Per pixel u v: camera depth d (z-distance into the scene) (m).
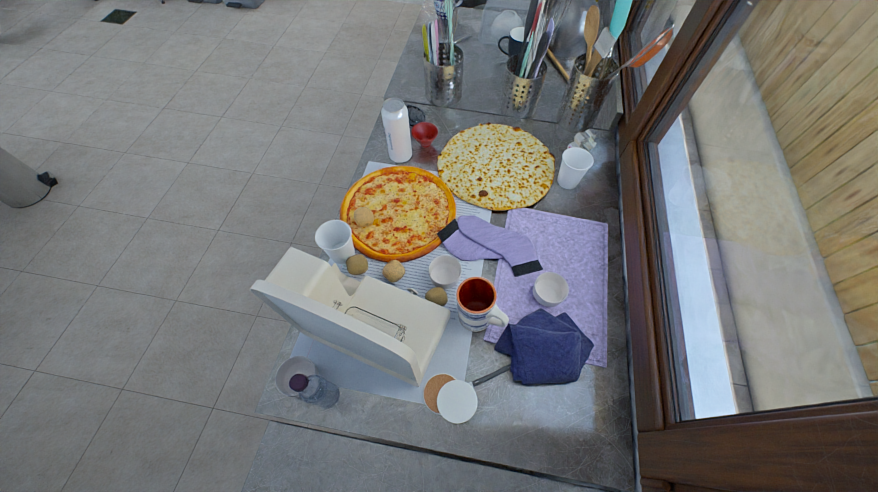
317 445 0.716
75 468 1.390
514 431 0.680
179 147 2.223
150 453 1.420
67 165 2.130
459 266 0.808
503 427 0.683
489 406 0.700
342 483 0.686
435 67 1.013
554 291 0.814
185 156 2.188
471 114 1.111
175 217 1.969
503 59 1.254
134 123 2.315
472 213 0.926
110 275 1.790
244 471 1.399
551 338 0.707
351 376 0.721
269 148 2.238
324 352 0.743
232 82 2.538
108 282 1.772
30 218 1.942
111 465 1.398
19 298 1.720
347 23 2.938
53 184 2.049
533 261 0.847
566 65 1.246
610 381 0.729
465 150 1.025
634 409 0.703
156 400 1.515
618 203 0.974
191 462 1.409
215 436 1.455
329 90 2.522
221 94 2.473
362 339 0.555
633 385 0.723
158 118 2.343
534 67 0.955
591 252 0.873
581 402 0.708
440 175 0.973
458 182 0.962
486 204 0.925
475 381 0.717
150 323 1.676
